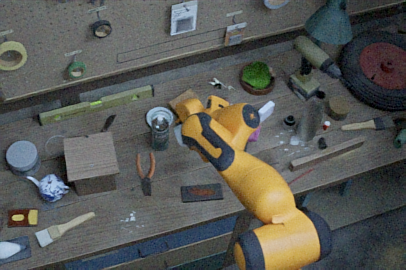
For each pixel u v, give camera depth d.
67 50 1.908
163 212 1.958
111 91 2.218
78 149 1.908
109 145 1.906
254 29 2.058
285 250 1.148
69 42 1.878
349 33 1.672
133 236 1.922
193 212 1.947
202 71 2.257
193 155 2.064
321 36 1.672
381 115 2.077
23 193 2.046
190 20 1.867
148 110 2.184
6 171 2.100
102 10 1.793
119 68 2.056
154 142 2.042
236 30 1.989
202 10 1.906
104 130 2.139
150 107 2.191
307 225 1.172
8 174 2.093
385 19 2.265
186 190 1.980
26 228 1.973
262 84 2.139
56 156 2.115
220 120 1.548
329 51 2.258
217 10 1.924
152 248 2.061
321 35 1.672
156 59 2.066
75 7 1.753
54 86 2.046
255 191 1.215
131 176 2.043
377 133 2.037
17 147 2.061
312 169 1.981
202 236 2.093
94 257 1.989
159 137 1.997
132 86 2.225
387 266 2.590
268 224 1.205
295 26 2.097
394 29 2.292
